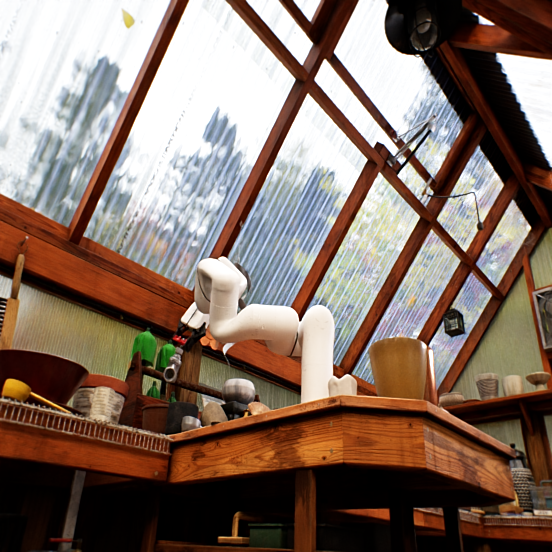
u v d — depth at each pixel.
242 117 1.970
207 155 1.947
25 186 1.645
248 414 1.536
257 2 1.834
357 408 0.882
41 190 1.665
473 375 3.501
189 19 1.717
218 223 2.106
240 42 1.850
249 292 2.330
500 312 3.496
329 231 2.467
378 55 2.234
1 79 1.492
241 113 1.967
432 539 3.265
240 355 2.206
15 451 0.970
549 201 3.390
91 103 1.661
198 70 1.814
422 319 3.235
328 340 1.282
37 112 1.584
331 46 2.022
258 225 2.207
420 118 2.526
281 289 2.450
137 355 1.653
